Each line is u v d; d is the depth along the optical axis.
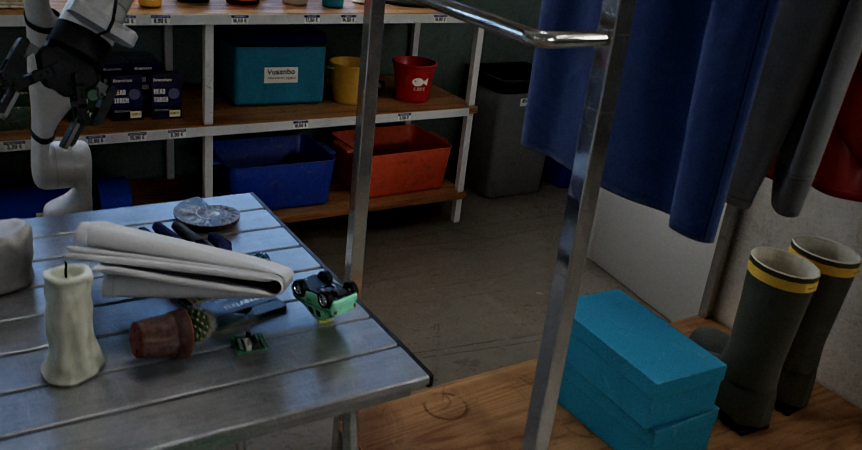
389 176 2.895
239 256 0.989
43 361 0.870
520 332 2.407
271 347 0.937
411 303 2.496
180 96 2.440
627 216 2.703
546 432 1.073
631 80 1.270
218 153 2.817
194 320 0.890
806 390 1.741
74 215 1.195
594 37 0.862
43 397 0.816
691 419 1.546
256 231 1.208
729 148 1.145
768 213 1.958
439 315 2.448
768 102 1.261
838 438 1.709
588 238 0.971
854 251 1.678
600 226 2.836
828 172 1.397
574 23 1.379
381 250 2.806
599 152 0.925
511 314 2.498
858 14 1.137
